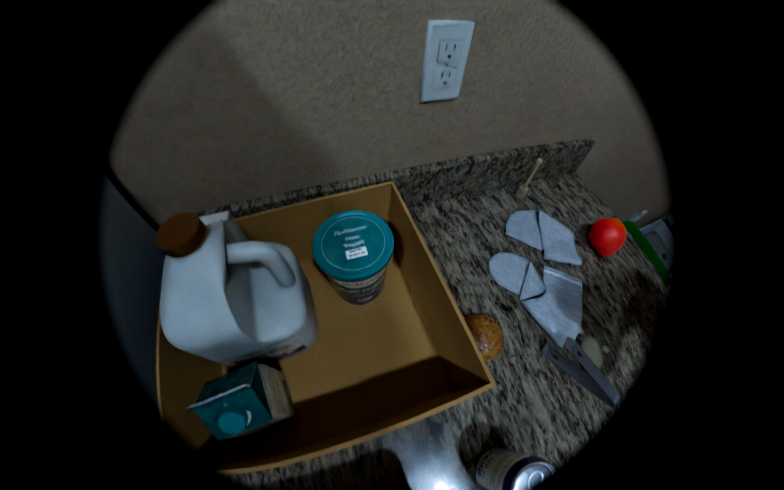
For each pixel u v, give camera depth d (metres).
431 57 0.330
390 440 0.323
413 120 0.412
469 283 0.461
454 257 0.492
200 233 0.216
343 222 0.364
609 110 0.520
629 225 1.162
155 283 0.345
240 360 0.309
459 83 0.373
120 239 0.287
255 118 0.331
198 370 0.303
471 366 0.274
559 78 0.417
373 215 0.371
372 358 0.383
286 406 0.308
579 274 0.473
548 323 0.403
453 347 0.316
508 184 0.603
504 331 0.411
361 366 0.376
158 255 0.367
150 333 0.305
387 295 0.442
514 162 0.542
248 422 0.241
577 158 0.602
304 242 0.438
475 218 0.550
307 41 0.277
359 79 0.334
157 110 0.274
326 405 0.343
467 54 0.339
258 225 0.370
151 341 0.302
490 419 0.337
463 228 0.533
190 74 0.260
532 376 0.370
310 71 0.306
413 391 0.357
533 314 0.416
